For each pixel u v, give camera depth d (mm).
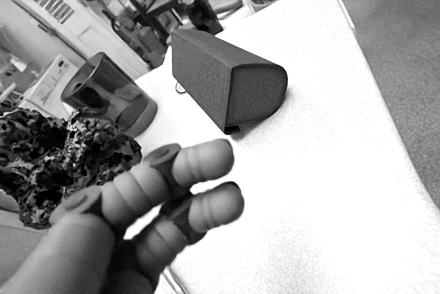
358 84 183
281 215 163
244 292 150
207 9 528
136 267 59
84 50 2167
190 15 532
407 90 1067
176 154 64
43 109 2004
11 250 1375
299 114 200
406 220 124
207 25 544
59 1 1819
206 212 64
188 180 64
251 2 399
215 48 212
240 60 182
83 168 220
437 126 933
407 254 118
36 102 1953
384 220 129
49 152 211
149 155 70
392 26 1298
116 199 57
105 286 52
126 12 2640
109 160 238
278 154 190
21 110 201
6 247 1363
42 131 206
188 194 71
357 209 139
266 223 166
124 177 61
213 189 67
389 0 1411
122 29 2245
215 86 201
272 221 165
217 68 193
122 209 57
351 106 177
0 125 191
